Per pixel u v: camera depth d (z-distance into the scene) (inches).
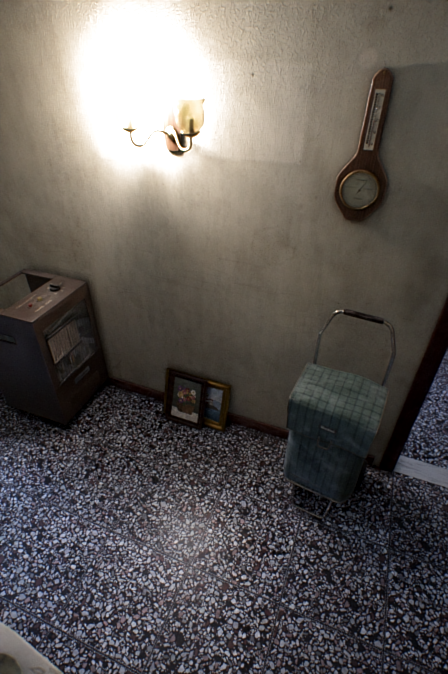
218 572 66.35
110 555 68.46
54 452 85.62
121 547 69.56
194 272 73.22
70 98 63.35
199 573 66.21
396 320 63.52
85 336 90.24
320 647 58.17
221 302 74.74
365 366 70.60
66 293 79.94
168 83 56.50
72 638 58.90
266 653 57.56
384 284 60.97
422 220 54.01
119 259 78.31
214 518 73.89
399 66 45.91
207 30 51.10
